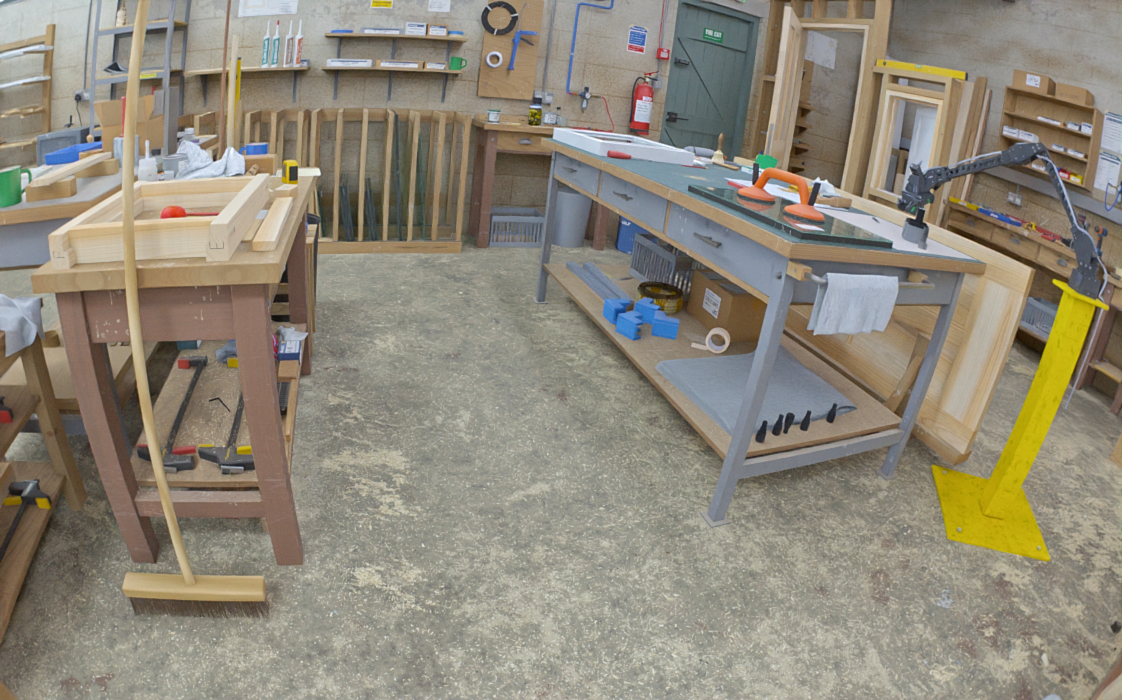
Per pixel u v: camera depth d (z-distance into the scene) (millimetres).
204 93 3243
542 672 1118
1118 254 2832
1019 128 3586
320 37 3406
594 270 2920
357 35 3323
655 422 2159
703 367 2056
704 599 1361
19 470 1106
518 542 1501
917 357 2071
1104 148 2821
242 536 1327
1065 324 1392
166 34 2700
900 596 1357
